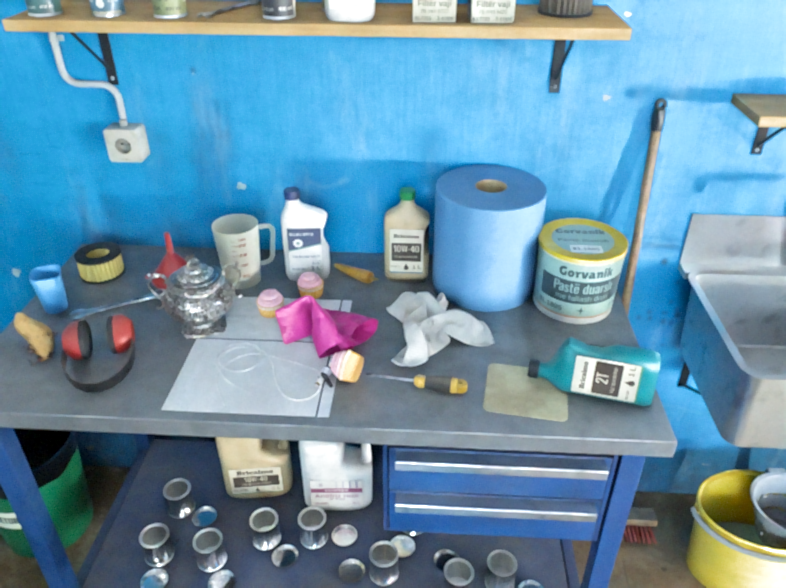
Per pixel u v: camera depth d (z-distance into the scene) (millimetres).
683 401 2012
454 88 1544
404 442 1263
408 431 1247
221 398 1313
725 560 1843
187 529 1888
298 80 1555
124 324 1411
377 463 2091
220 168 1688
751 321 1767
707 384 1603
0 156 1706
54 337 1482
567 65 1501
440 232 1532
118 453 2285
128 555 1819
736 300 1738
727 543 1783
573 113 1559
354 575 1769
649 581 1960
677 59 1480
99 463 2319
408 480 1378
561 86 1527
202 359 1417
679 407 2025
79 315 1539
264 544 1821
